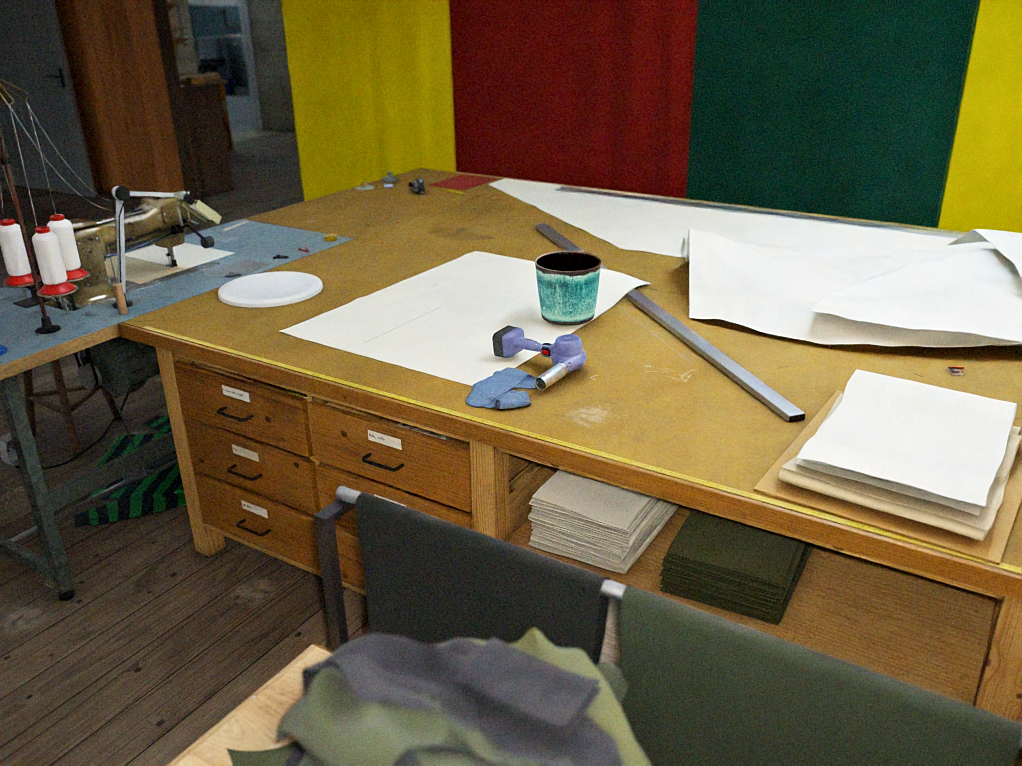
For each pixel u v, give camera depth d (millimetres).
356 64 5946
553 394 2169
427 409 2105
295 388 2425
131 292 2923
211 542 2957
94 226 2806
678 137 4944
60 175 7935
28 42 7482
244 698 2383
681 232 3480
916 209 4436
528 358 2371
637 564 2155
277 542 2720
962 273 2612
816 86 4481
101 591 2807
